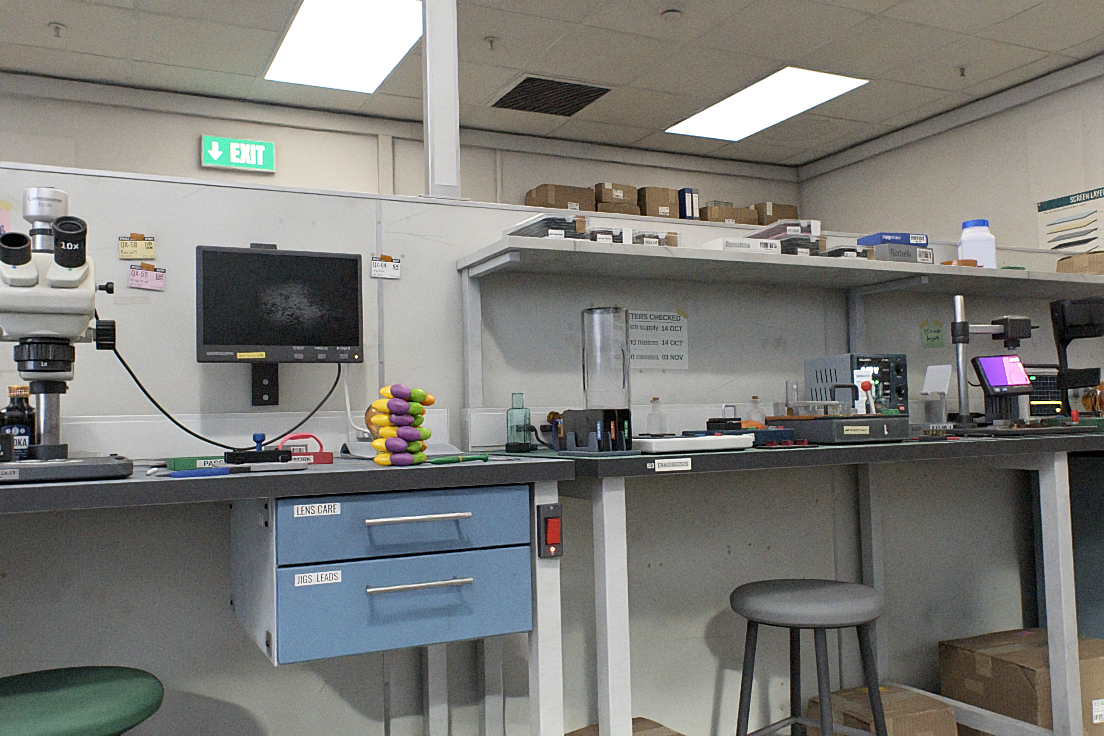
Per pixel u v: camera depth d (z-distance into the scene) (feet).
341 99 17.005
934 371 8.093
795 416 6.135
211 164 16.548
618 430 5.252
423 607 4.418
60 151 15.652
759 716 7.592
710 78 16.439
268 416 5.883
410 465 4.640
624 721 4.881
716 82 16.644
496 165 19.080
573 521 6.961
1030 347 9.272
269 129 17.169
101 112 15.960
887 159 20.109
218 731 5.806
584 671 6.928
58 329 4.081
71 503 3.768
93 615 5.544
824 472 8.038
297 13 13.342
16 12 13.202
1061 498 6.466
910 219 19.550
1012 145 17.418
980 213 18.032
